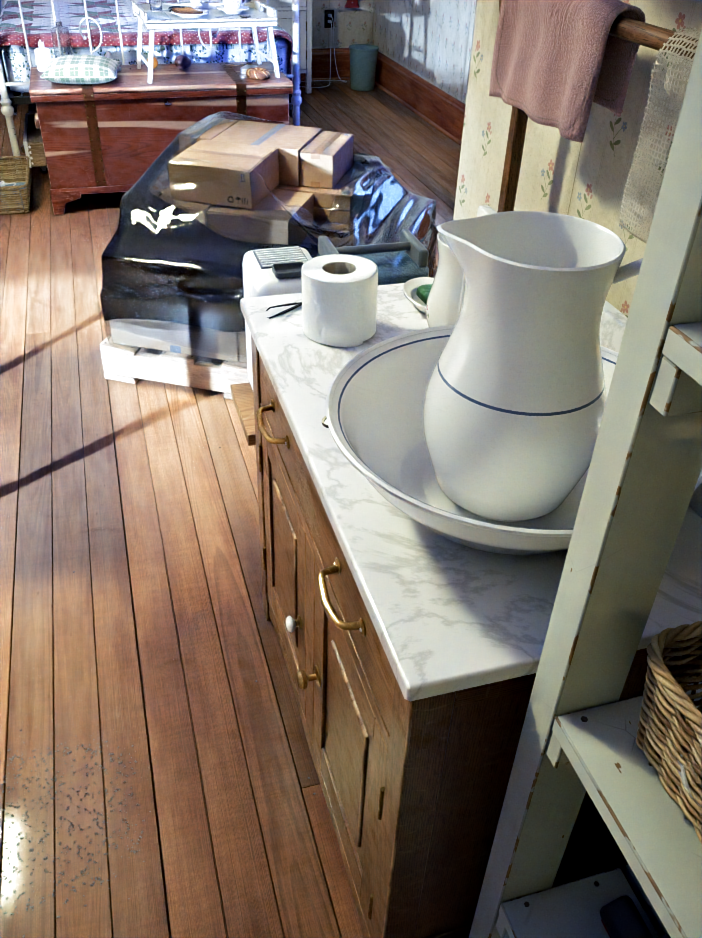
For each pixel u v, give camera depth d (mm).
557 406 756
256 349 1312
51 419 2347
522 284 700
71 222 3588
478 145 1475
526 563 832
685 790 595
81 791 1418
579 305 714
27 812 1384
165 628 1722
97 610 1757
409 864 920
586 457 802
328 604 919
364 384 924
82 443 2251
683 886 572
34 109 4521
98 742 1497
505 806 820
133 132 3550
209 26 3435
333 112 5297
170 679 1616
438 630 756
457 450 800
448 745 820
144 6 3606
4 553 1891
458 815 909
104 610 1758
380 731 888
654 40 838
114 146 3561
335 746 1162
